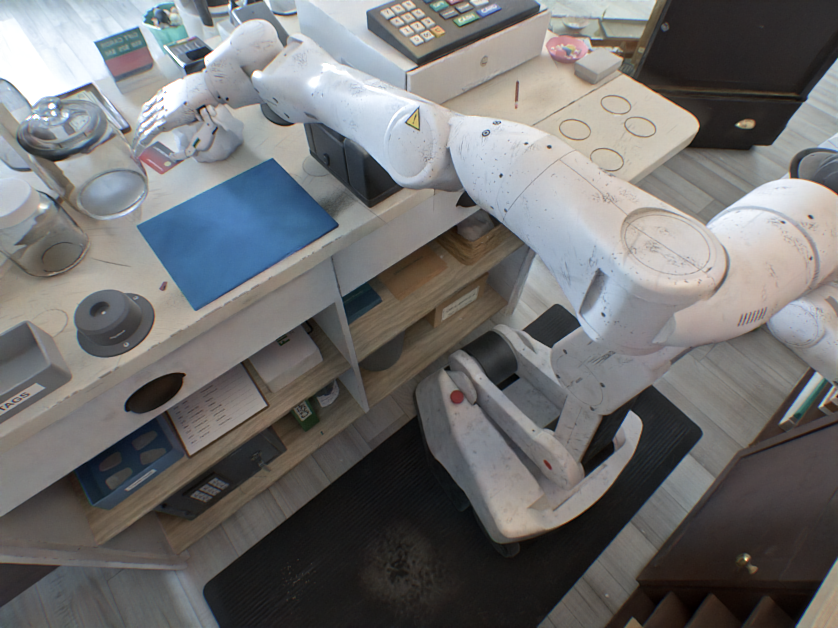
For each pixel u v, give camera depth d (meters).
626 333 0.386
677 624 1.151
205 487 1.283
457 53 0.896
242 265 0.731
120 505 1.066
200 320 0.689
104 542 1.036
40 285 0.710
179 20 2.546
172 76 1.001
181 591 1.406
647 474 1.627
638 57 2.305
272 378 1.164
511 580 1.445
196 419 1.175
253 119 0.931
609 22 2.534
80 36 2.989
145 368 0.700
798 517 0.965
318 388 1.233
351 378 1.414
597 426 0.931
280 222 0.780
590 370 0.777
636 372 0.676
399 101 0.479
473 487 1.277
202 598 1.398
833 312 0.675
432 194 0.875
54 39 2.964
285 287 0.793
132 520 1.052
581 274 0.384
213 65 0.650
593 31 2.492
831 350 0.670
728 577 0.974
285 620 1.373
